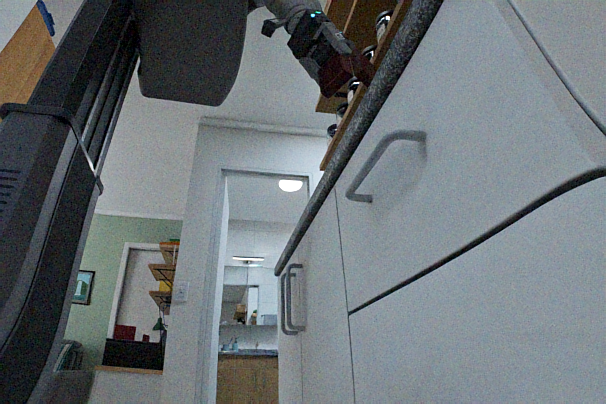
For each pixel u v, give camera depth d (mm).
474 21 256
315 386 587
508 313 201
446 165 284
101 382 1908
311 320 656
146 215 4607
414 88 347
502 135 223
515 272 200
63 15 2114
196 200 2607
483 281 227
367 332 405
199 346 2095
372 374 378
